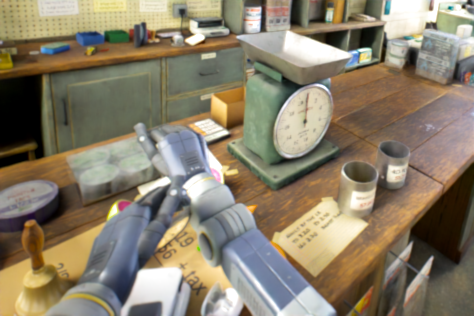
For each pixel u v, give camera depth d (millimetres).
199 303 581
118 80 1723
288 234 747
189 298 587
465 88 1840
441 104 1582
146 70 1820
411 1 4596
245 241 469
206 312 565
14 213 660
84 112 1642
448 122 1406
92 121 1678
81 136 1658
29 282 519
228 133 1079
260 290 410
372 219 825
